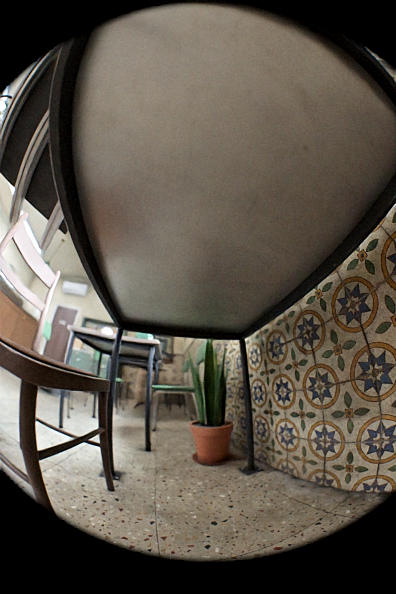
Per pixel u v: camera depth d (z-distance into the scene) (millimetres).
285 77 81
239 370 930
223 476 358
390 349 204
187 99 120
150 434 705
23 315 1489
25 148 112
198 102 124
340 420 255
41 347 2489
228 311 590
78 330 856
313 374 421
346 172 182
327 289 444
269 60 62
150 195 235
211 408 703
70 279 3809
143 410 1835
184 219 279
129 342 963
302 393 436
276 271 408
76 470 173
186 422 1391
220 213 272
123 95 98
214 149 182
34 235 2408
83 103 86
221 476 359
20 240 313
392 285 230
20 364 111
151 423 758
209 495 226
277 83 92
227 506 161
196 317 625
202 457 514
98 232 282
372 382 220
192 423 694
